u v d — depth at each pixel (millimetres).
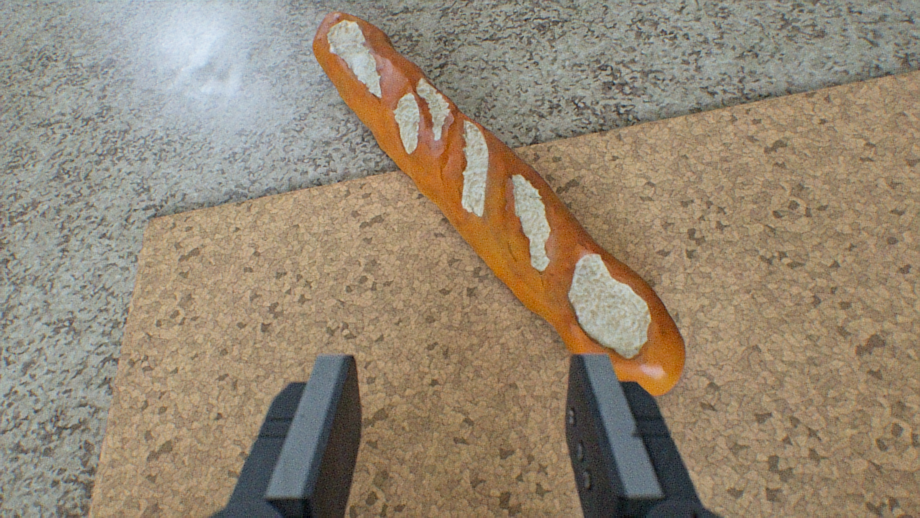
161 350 255
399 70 274
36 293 288
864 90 255
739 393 205
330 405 100
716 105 269
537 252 218
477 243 232
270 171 299
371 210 271
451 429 217
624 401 100
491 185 232
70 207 312
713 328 217
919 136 240
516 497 202
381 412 224
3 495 240
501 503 202
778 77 270
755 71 274
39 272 294
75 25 393
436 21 330
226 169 305
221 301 262
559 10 317
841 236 225
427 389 226
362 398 228
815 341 209
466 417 218
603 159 262
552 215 223
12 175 332
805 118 253
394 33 332
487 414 217
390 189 275
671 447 96
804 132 250
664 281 229
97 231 300
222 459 227
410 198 270
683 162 254
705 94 273
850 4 283
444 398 223
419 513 205
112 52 371
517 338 229
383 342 238
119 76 358
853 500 184
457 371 227
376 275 254
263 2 368
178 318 262
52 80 368
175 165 313
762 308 217
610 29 304
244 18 363
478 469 208
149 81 350
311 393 102
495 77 302
